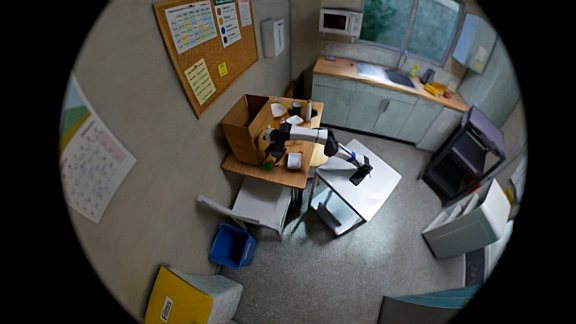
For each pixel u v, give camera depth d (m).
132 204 0.428
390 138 2.177
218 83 0.856
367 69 1.759
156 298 0.395
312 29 1.780
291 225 1.489
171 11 0.395
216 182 1.053
